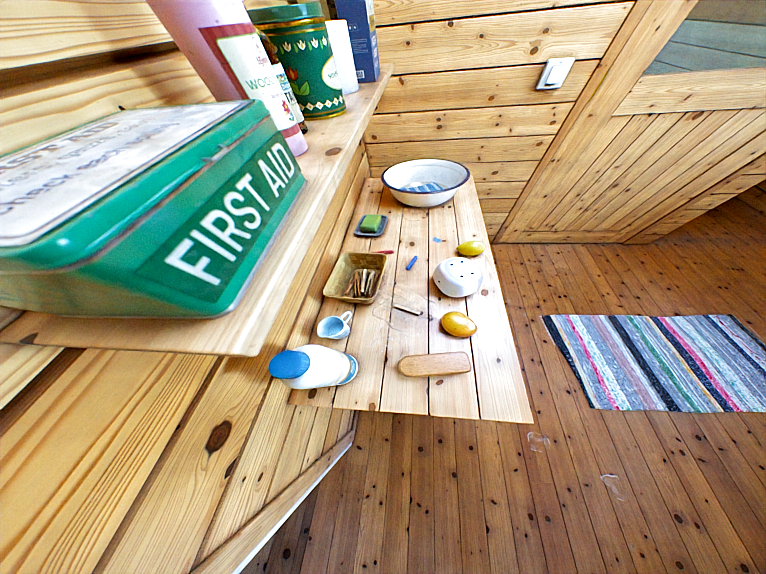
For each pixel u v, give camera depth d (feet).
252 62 0.603
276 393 1.352
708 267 4.461
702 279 4.301
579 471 2.746
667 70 4.493
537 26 2.026
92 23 0.546
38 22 0.471
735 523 2.403
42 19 0.475
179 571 0.813
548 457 2.849
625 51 2.150
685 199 3.761
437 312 1.799
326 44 0.925
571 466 2.780
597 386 3.290
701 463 2.712
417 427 3.150
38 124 0.476
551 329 3.883
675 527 2.416
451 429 3.107
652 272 4.485
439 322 1.743
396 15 2.013
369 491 2.773
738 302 3.958
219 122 0.423
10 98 0.442
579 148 3.056
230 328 0.401
